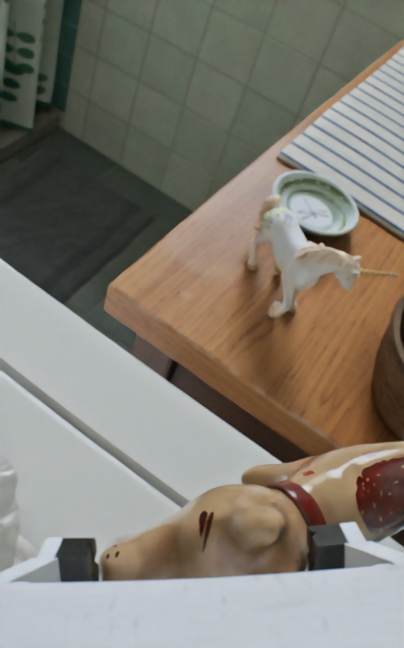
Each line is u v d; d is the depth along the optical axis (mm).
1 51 1629
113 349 505
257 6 1519
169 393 494
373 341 636
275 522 183
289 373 586
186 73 1739
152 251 633
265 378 576
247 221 693
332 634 126
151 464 455
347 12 1414
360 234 729
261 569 190
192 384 664
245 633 129
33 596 146
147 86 1833
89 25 1810
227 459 472
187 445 471
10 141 1918
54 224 1840
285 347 603
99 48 1840
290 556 196
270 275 654
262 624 131
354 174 789
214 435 482
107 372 491
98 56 1859
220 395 650
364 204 757
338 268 551
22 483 416
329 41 1480
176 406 489
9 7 1667
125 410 476
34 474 422
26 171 1939
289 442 634
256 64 1614
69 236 1826
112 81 1886
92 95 1958
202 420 487
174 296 606
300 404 569
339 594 141
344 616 132
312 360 602
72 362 488
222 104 1738
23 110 1904
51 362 484
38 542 396
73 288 1719
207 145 1843
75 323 510
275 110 1664
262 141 1739
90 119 2019
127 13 1721
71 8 1803
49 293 1689
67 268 1754
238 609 138
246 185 730
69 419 467
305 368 594
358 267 549
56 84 2004
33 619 136
